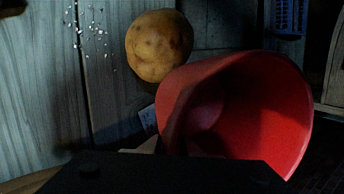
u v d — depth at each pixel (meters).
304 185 2.391
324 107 1.037
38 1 0.171
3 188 0.176
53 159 0.211
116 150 0.257
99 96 0.229
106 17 0.214
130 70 0.245
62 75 0.200
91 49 0.212
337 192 2.294
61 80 0.201
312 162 2.864
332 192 2.285
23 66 0.175
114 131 0.250
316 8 1.434
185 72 0.126
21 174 0.192
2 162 0.181
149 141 0.112
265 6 1.292
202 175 0.059
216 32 1.385
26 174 0.194
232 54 0.097
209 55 1.397
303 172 2.651
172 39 0.189
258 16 1.652
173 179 0.055
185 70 0.132
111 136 0.249
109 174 0.055
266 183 0.053
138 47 0.188
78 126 0.221
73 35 0.198
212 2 1.305
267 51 0.100
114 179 0.053
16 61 0.171
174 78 0.139
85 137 0.229
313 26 1.474
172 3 0.260
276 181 0.056
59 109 0.205
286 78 0.124
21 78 0.176
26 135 0.189
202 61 0.123
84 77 0.217
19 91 0.178
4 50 0.164
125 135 0.261
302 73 0.112
